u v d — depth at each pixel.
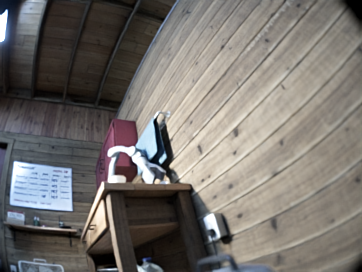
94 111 3.200
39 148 2.286
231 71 0.895
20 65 2.180
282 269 0.539
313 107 0.544
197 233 0.929
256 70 0.766
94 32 2.300
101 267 1.861
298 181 0.572
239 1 0.847
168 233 1.214
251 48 0.790
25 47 1.986
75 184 2.329
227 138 0.885
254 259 0.661
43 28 1.875
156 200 1.014
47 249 1.628
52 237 1.757
